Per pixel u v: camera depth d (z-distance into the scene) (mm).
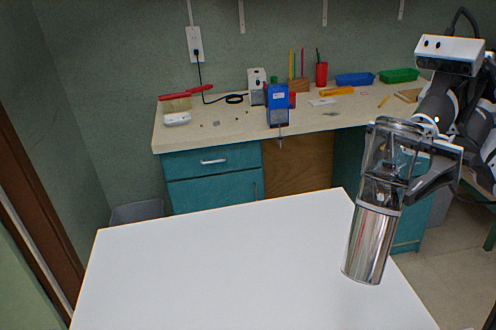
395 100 1572
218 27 1592
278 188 2139
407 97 1569
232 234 924
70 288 1439
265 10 1597
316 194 1057
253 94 1601
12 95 1146
